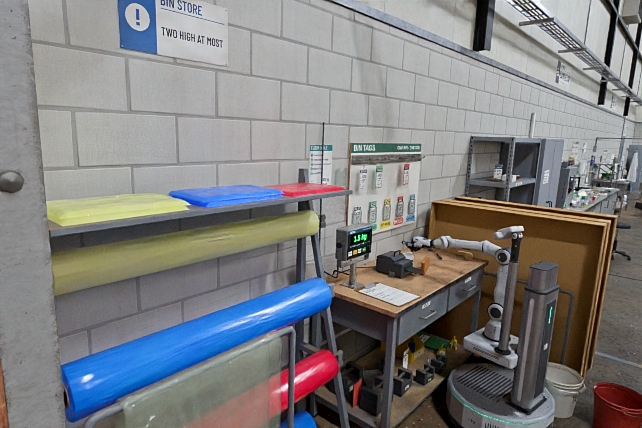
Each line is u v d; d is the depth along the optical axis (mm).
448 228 3646
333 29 2466
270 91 2174
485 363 2997
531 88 5487
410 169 3364
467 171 4266
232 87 1995
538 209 3567
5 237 297
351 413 2537
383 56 2883
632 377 3355
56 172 1491
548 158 4871
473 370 2899
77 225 1168
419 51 3233
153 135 1738
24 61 290
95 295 1658
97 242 1633
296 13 2231
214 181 1998
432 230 3696
